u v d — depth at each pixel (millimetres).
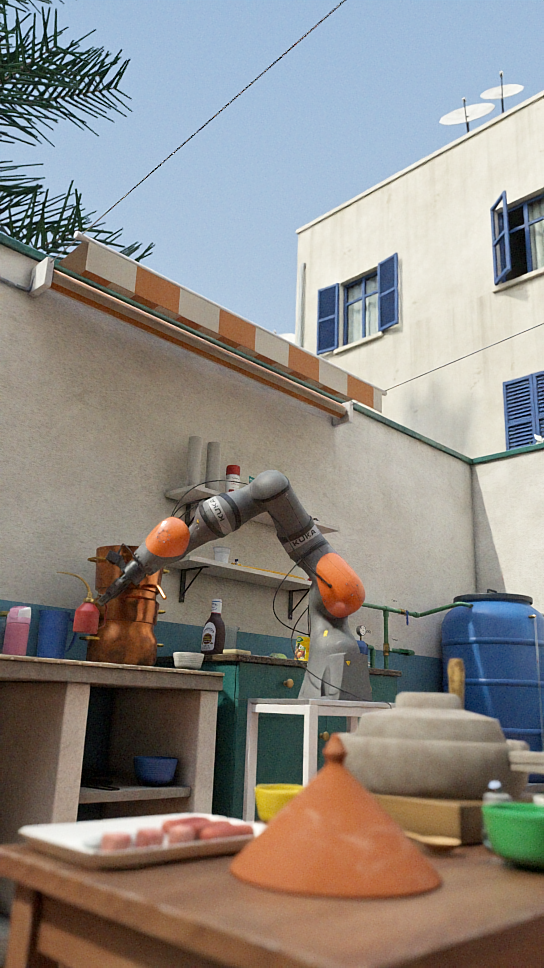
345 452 4210
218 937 655
